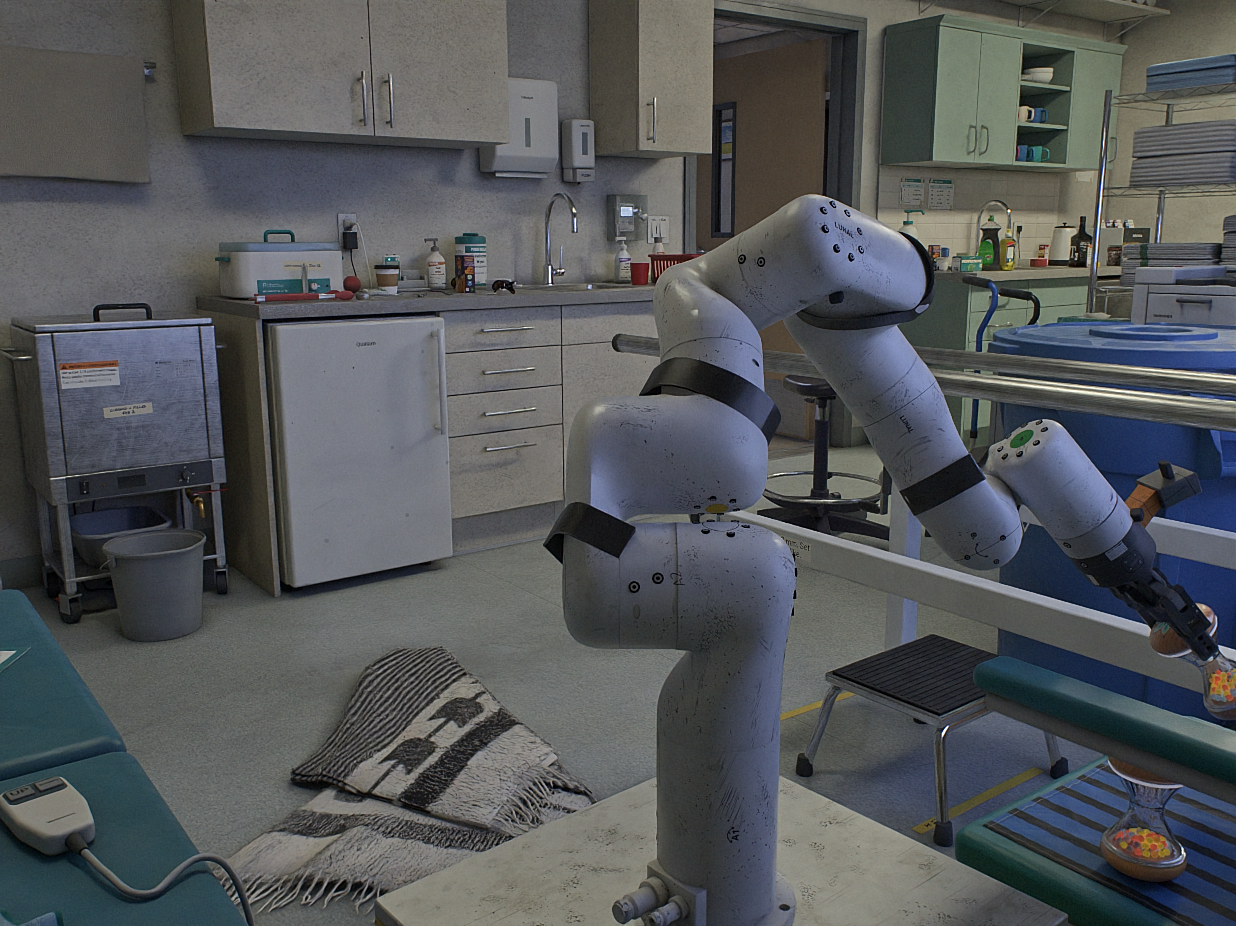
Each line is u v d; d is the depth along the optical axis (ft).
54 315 10.941
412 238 13.499
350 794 7.118
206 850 6.568
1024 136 20.131
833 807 3.373
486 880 3.002
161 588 9.848
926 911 2.857
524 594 11.202
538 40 14.116
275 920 5.891
